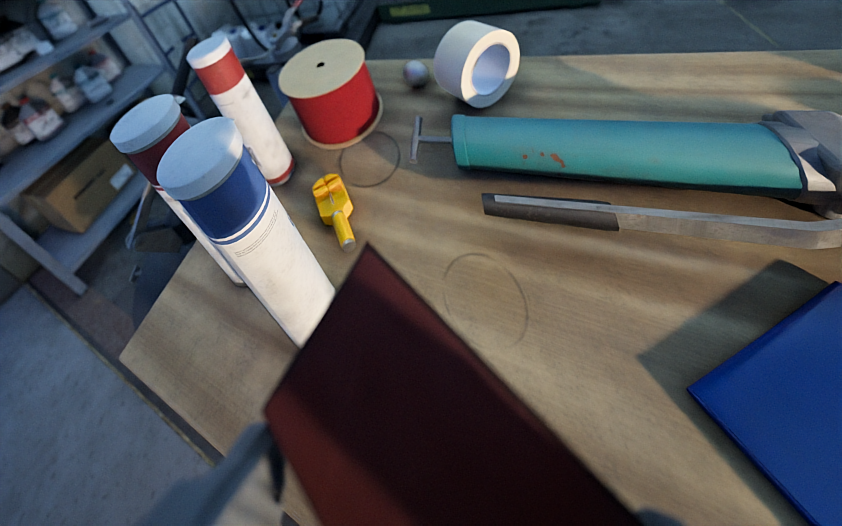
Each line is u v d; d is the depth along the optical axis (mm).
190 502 67
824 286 219
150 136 265
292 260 250
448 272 297
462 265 298
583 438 200
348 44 525
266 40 2298
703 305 229
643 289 246
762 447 175
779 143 251
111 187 1665
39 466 945
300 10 2302
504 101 445
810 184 237
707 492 173
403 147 435
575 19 1869
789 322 207
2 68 1430
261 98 2264
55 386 1115
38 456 965
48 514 854
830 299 209
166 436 909
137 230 559
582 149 304
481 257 298
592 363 224
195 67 373
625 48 1560
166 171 206
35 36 1712
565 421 207
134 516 801
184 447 877
